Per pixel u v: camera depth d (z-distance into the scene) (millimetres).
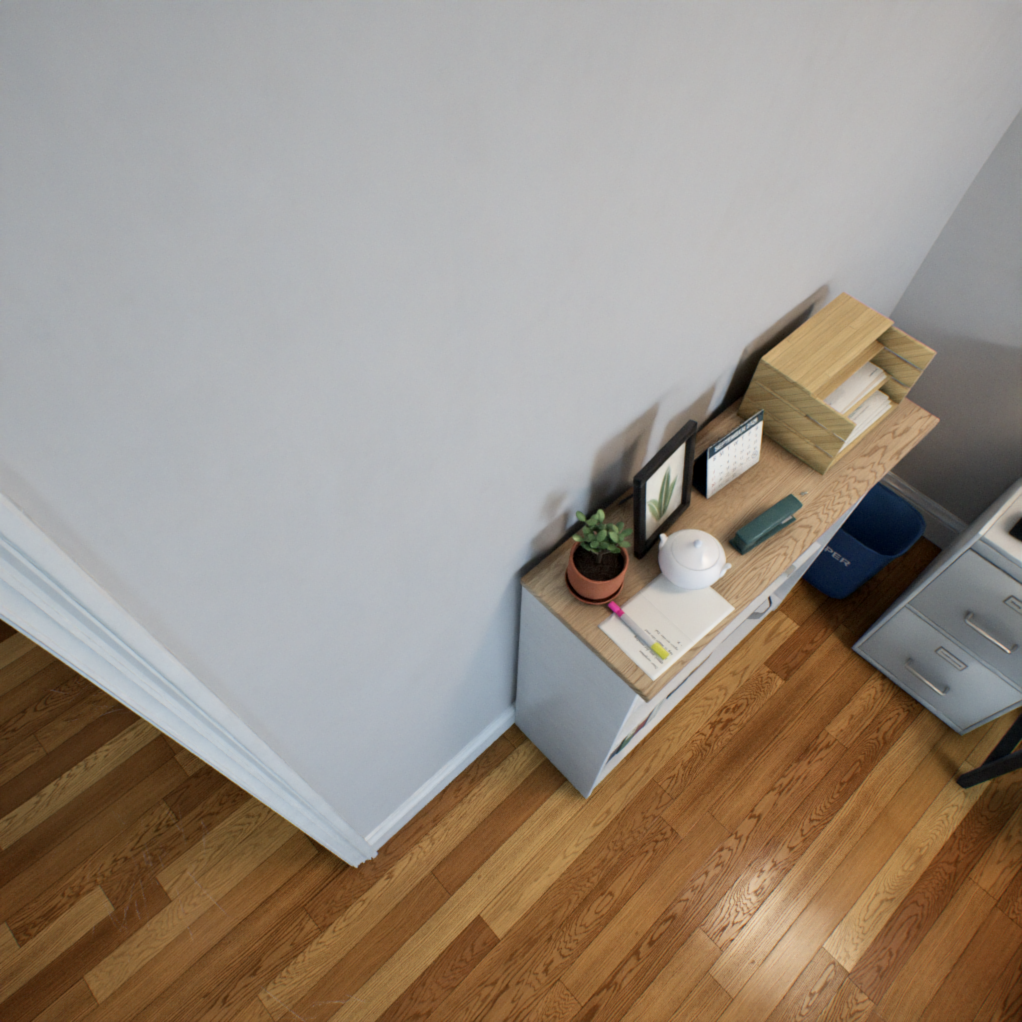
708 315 1207
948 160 1559
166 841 2000
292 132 500
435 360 771
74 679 2210
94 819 2023
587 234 817
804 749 2164
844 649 2319
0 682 2201
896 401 1561
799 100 955
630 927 1928
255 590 817
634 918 1938
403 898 1946
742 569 1373
